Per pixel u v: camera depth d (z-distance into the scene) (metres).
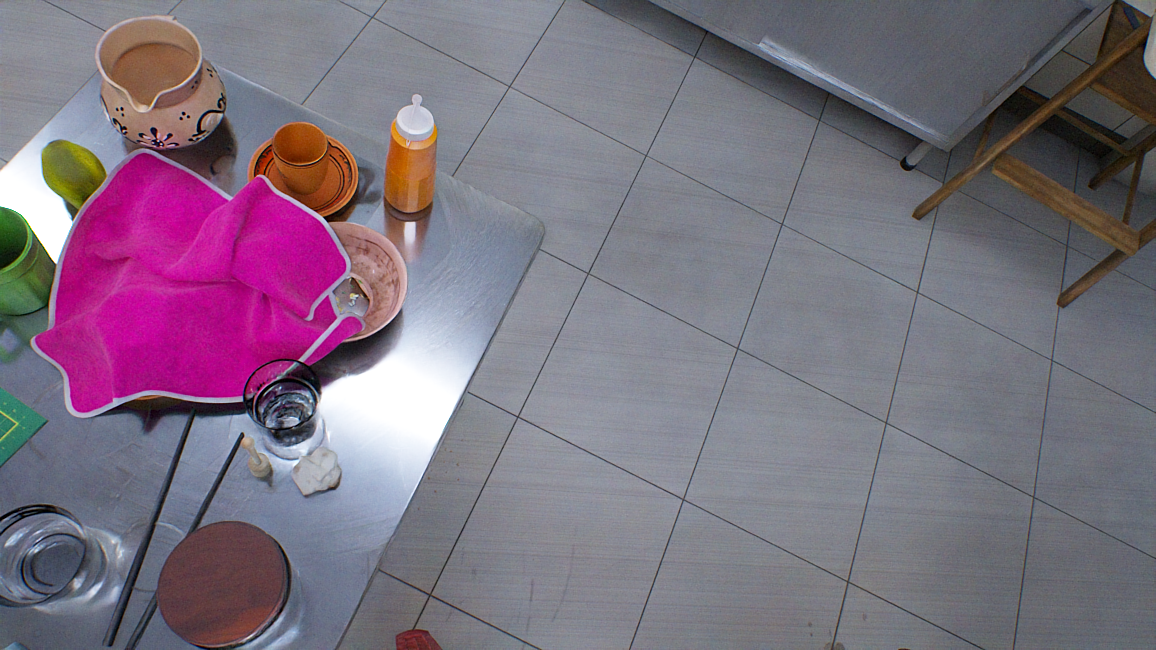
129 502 0.821
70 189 0.892
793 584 1.711
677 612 1.634
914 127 2.137
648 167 2.094
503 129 2.044
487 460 1.680
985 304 2.150
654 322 1.905
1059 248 2.296
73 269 0.896
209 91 0.950
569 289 1.893
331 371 0.923
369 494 0.875
